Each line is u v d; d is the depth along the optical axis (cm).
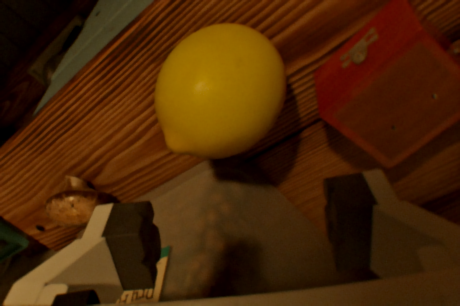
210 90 18.5
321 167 28.1
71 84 28.6
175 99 19.3
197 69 18.8
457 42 19.9
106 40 37.7
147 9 24.4
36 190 37.2
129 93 27.8
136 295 25.9
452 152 24.4
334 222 9.6
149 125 29.2
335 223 9.5
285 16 21.8
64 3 114.7
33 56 95.0
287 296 6.4
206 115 18.8
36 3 116.6
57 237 41.6
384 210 8.6
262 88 18.8
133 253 10.8
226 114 18.7
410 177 26.7
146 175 32.7
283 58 23.5
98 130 30.6
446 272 5.7
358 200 9.3
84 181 33.7
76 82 28.3
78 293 7.7
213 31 19.9
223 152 20.2
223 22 23.0
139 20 24.3
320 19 21.4
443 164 25.2
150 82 26.8
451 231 7.3
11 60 132.3
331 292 6.2
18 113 108.3
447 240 7.1
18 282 9.6
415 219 8.0
